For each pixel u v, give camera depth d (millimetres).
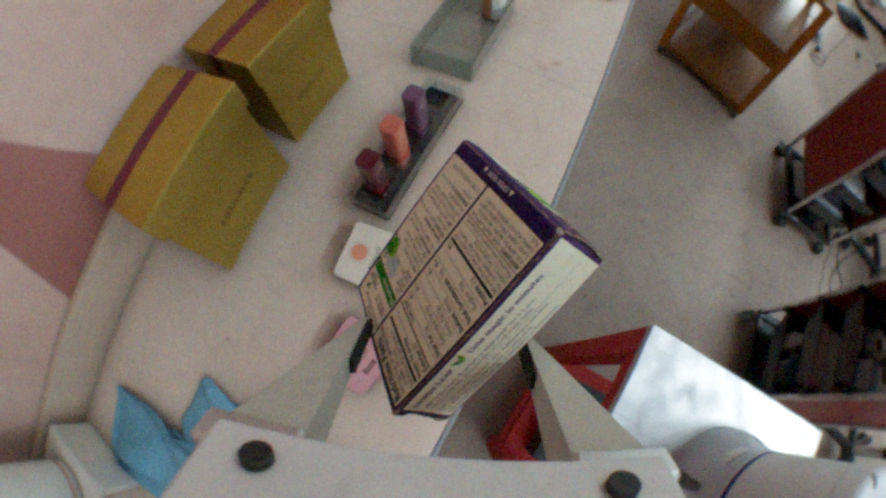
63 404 306
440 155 437
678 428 435
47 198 245
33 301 255
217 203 339
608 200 1305
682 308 1205
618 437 88
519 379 1158
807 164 1111
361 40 487
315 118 451
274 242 413
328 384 103
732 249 1258
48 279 273
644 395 449
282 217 420
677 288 1223
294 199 426
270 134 449
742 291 1216
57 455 265
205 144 286
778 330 953
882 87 656
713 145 1373
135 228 375
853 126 827
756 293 1213
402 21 496
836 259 1243
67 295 306
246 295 398
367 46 484
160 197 258
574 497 51
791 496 219
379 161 353
